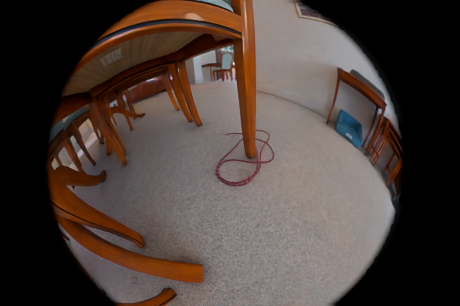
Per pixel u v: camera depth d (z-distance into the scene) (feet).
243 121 0.909
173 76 1.324
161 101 4.523
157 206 0.902
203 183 1.094
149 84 7.000
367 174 0.882
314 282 0.265
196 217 0.850
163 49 0.546
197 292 0.378
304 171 1.134
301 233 0.664
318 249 0.503
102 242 0.211
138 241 0.554
